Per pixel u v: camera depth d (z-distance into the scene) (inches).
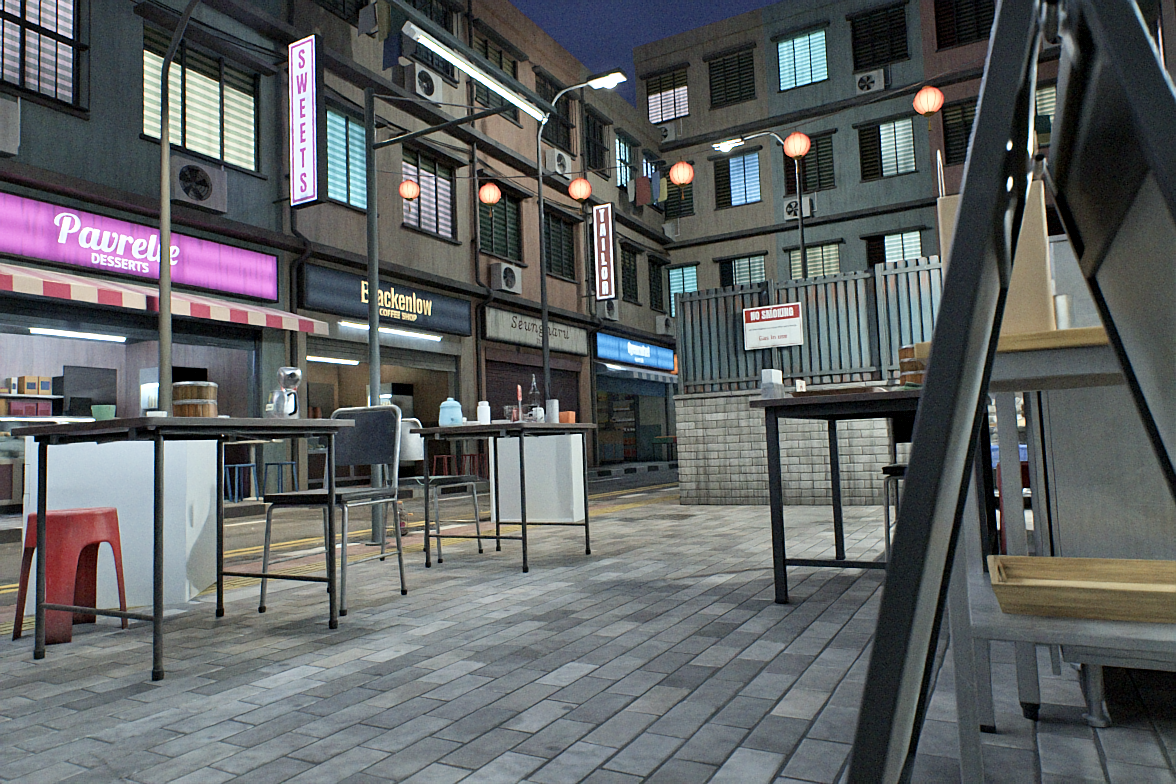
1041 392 65.37
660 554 170.43
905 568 23.24
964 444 38.09
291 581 153.08
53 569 108.56
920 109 346.76
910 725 39.99
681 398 305.49
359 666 89.62
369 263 215.98
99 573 132.11
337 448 139.96
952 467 33.14
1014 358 46.46
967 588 47.01
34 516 110.07
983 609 50.84
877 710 23.43
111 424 89.05
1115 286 34.87
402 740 65.85
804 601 116.22
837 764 57.80
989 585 58.68
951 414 22.86
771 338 291.98
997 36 22.72
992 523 141.03
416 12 153.36
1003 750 59.20
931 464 23.03
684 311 313.03
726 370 302.38
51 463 131.75
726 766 58.11
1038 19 24.50
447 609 120.17
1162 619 45.66
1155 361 32.29
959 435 33.46
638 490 412.59
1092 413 63.56
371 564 172.92
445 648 96.25
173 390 97.09
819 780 55.23
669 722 67.62
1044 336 44.95
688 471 303.49
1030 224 46.92
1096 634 43.81
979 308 30.35
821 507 270.99
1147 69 20.93
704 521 238.51
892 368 272.38
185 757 64.06
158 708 77.25
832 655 86.60
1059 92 29.49
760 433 290.48
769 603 115.54
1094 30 21.96
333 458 111.36
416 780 57.82
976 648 63.27
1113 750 58.55
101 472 133.43
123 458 134.40
